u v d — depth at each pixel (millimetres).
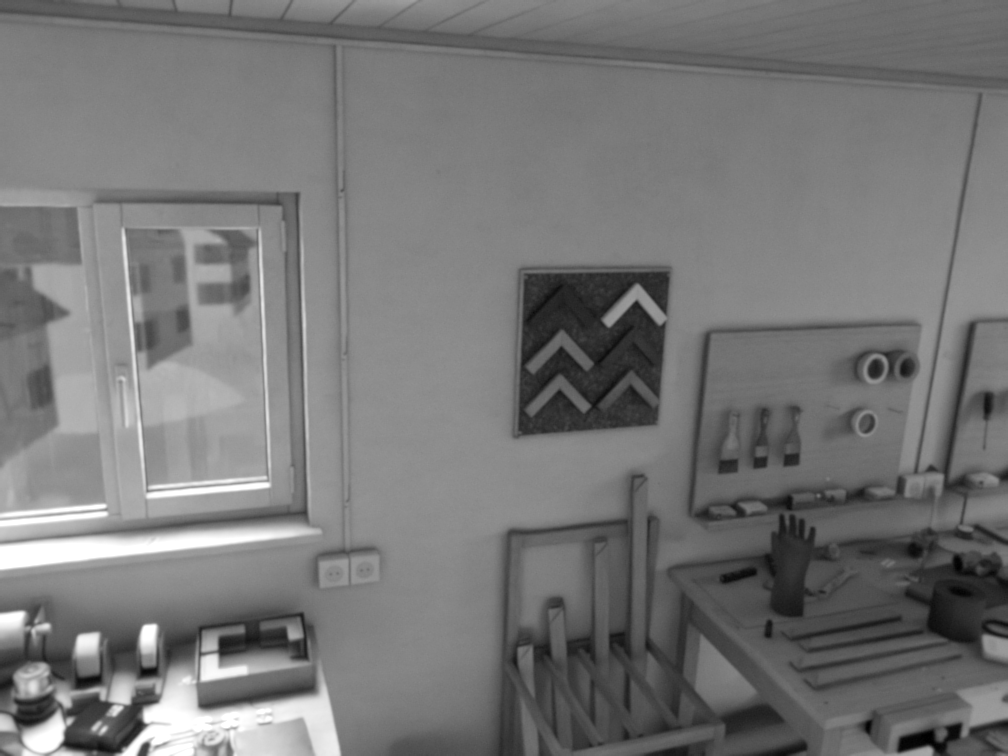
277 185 2123
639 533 2676
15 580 2165
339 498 2392
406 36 2131
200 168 2056
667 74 2382
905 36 1896
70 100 1931
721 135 2485
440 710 2687
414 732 2677
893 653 2380
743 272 2631
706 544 2862
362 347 2301
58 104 1926
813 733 2211
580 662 2727
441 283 2326
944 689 2235
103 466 2263
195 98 2013
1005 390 3086
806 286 2721
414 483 2455
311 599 2444
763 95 2496
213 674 2108
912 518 3145
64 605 2221
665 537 2798
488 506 2553
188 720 2036
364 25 2060
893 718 2111
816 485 2911
